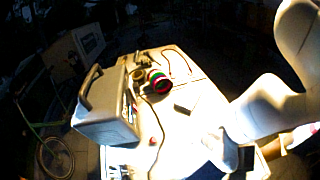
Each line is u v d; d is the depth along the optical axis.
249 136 0.081
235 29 1.514
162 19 7.859
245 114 0.085
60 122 0.730
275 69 1.625
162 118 0.399
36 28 1.260
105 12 7.253
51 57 0.820
